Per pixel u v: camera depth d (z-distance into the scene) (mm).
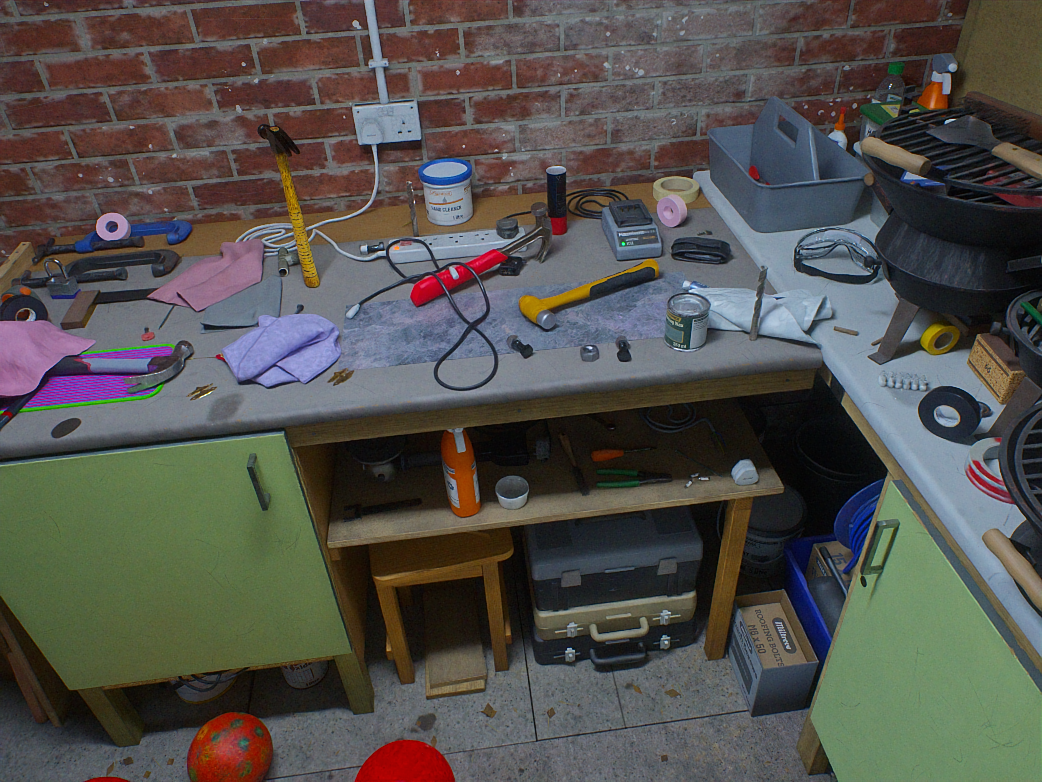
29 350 1368
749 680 1807
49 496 1323
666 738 1795
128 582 1473
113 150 1768
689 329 1349
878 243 1274
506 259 1602
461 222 1826
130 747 1834
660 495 1583
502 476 1647
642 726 1821
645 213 1667
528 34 1728
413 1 1660
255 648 1640
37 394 1357
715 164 1857
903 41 1841
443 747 1801
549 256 1684
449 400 1313
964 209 1061
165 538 1416
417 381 1345
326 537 1533
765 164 1846
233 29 1649
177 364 1382
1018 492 851
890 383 1242
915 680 1184
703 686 1894
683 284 1523
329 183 1876
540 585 1773
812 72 1858
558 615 1837
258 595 1541
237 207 1887
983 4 1755
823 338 1368
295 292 1607
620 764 1752
